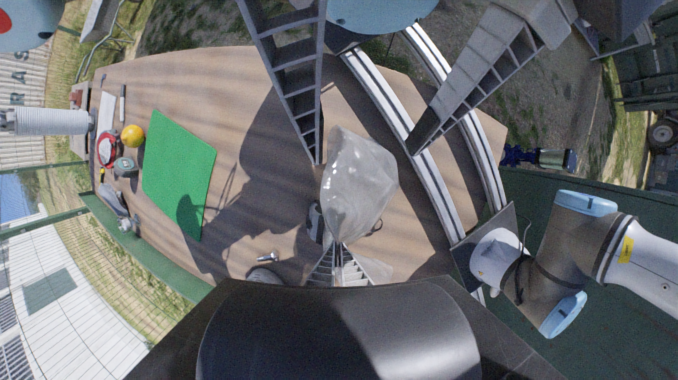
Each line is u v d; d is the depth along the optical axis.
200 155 0.278
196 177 0.289
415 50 0.229
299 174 0.292
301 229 0.316
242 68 0.245
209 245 0.332
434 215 0.308
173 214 0.311
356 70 0.226
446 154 0.282
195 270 0.356
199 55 0.229
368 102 0.265
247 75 0.249
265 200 0.304
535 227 0.356
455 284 0.062
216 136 0.275
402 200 0.302
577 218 0.101
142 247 0.315
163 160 0.278
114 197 0.255
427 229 0.315
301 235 0.319
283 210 0.308
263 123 0.272
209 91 0.252
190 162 0.281
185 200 0.301
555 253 0.124
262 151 0.283
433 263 0.334
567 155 0.471
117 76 0.206
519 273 0.183
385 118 0.262
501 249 0.235
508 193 0.504
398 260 0.331
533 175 0.400
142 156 0.278
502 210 0.269
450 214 0.281
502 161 0.999
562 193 0.127
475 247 0.286
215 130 0.272
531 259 0.185
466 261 0.293
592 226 0.081
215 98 0.256
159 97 0.245
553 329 0.093
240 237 0.323
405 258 0.330
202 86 0.248
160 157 0.276
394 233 0.317
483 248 0.265
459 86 0.057
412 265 0.334
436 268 0.337
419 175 0.280
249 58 0.240
